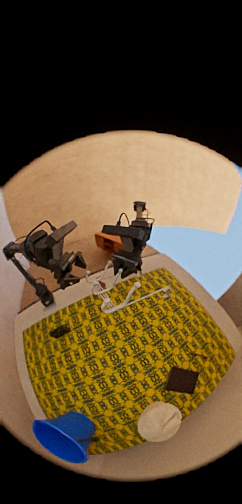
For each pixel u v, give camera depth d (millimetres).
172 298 772
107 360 529
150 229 343
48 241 151
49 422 144
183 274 941
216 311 729
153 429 214
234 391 364
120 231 228
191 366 511
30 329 569
